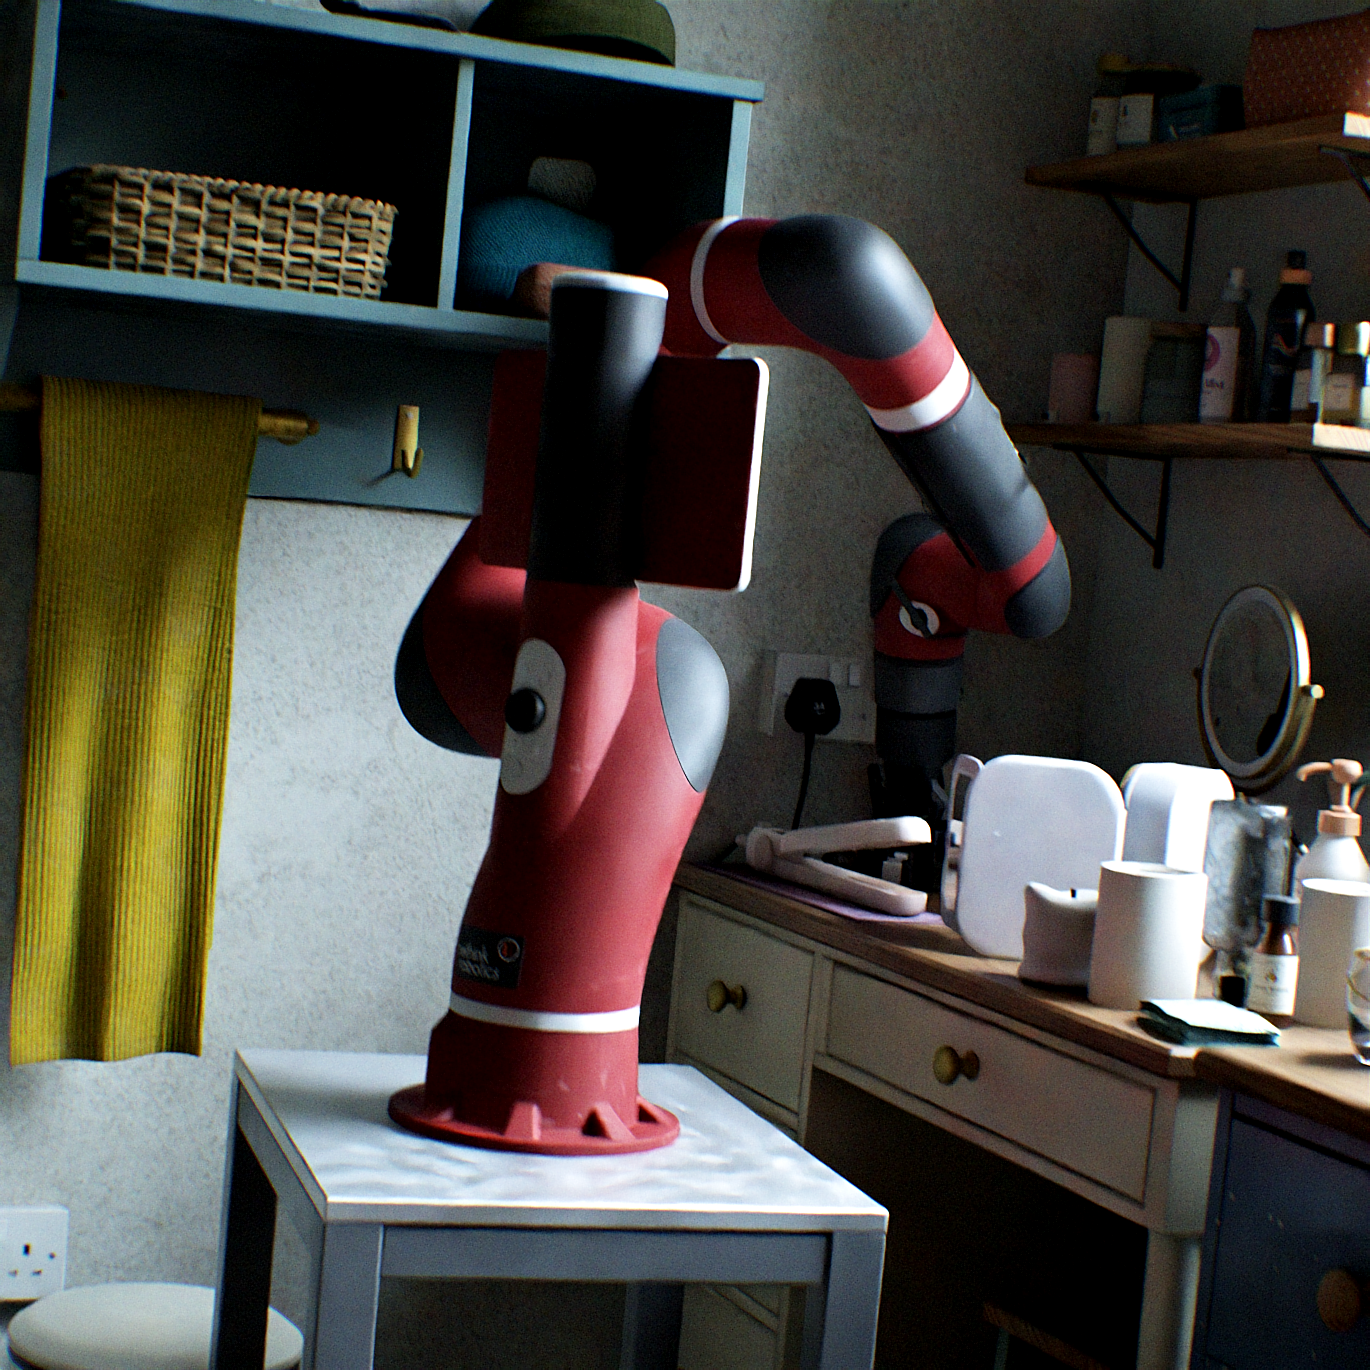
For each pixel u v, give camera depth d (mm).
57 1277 2562
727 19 2736
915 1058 2288
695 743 1999
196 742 2502
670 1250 1822
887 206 2820
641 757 1978
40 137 2222
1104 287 2925
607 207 2692
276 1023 2656
